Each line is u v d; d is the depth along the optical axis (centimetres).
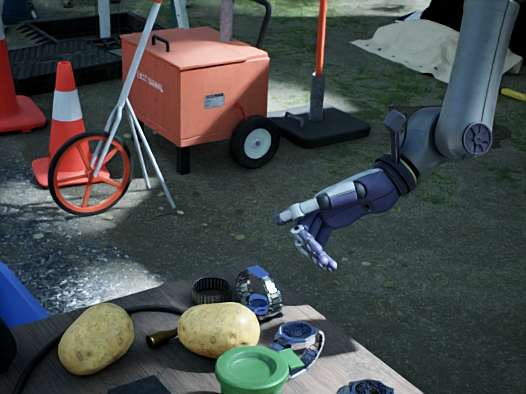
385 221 332.0
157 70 356.5
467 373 248.1
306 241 121.8
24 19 572.5
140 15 595.9
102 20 570.8
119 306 114.0
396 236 321.4
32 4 597.1
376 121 429.0
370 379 102.5
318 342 114.6
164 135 363.2
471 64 120.2
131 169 328.6
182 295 129.1
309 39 558.7
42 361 113.5
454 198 351.8
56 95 343.0
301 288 285.9
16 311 159.1
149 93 366.6
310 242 121.3
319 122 410.3
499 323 271.8
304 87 468.1
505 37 120.4
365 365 115.4
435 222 332.9
